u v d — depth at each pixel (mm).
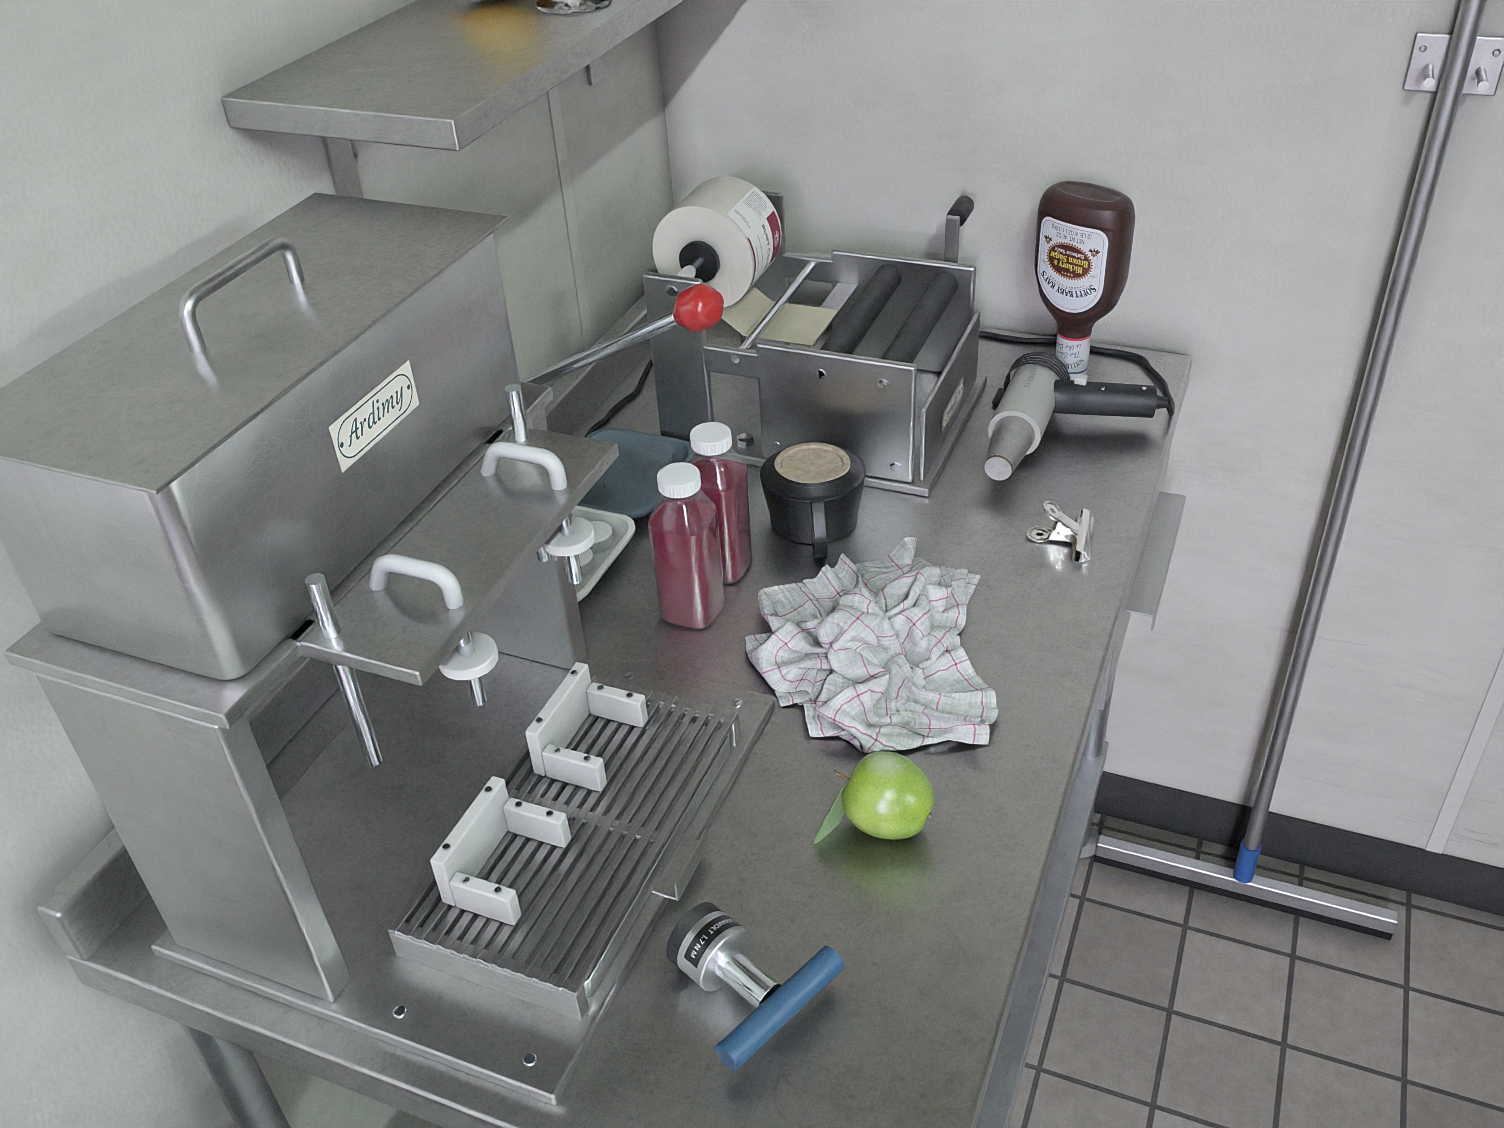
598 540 1400
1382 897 2081
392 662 809
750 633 1295
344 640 828
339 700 1251
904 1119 891
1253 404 1708
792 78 1687
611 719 1145
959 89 1613
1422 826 2004
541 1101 916
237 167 1087
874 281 1552
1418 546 1736
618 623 1318
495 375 1007
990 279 1746
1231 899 2094
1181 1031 1917
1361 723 1936
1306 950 2013
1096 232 1494
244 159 1093
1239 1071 1863
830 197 1765
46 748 1020
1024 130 1612
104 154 964
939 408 1468
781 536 1418
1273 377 1676
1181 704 2044
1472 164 1445
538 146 1507
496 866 1065
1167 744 2103
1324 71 1447
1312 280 1585
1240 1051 1887
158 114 1002
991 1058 931
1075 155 1606
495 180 1440
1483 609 1753
